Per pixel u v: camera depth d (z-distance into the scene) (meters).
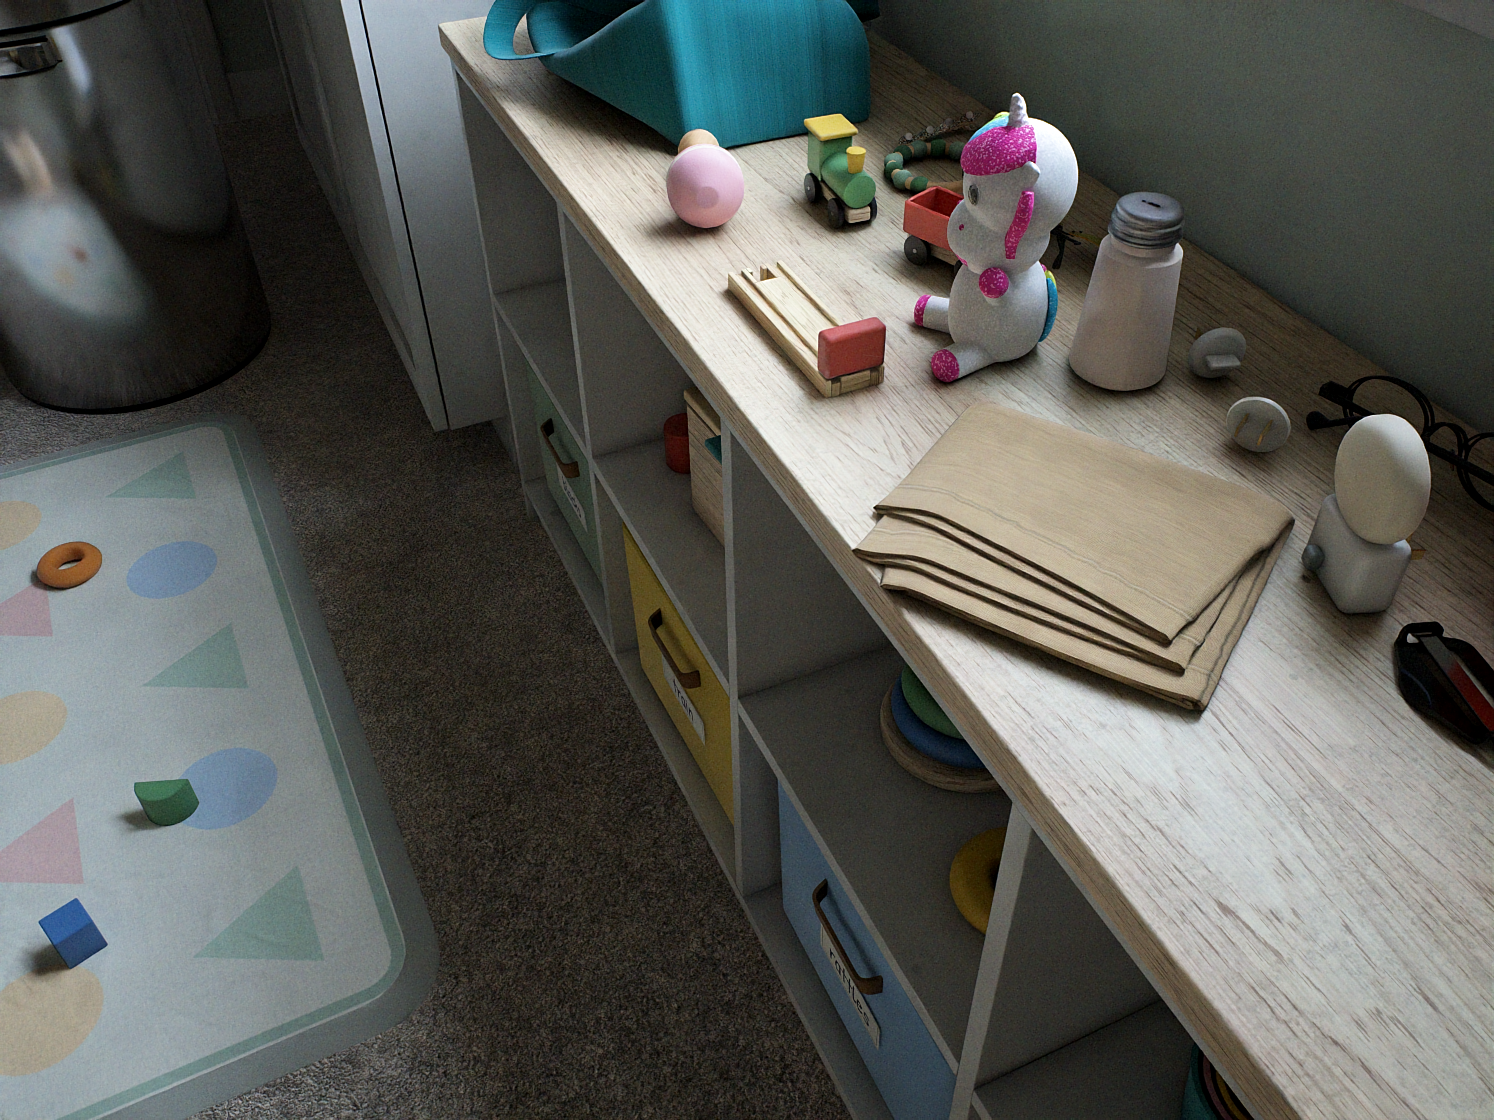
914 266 0.871
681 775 1.244
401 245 1.459
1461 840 0.516
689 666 1.150
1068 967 0.685
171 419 1.818
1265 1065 0.446
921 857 0.854
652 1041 1.110
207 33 2.481
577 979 1.155
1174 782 0.539
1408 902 0.495
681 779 1.241
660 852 1.256
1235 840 0.517
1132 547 0.624
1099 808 0.529
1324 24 0.759
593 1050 1.104
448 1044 1.110
